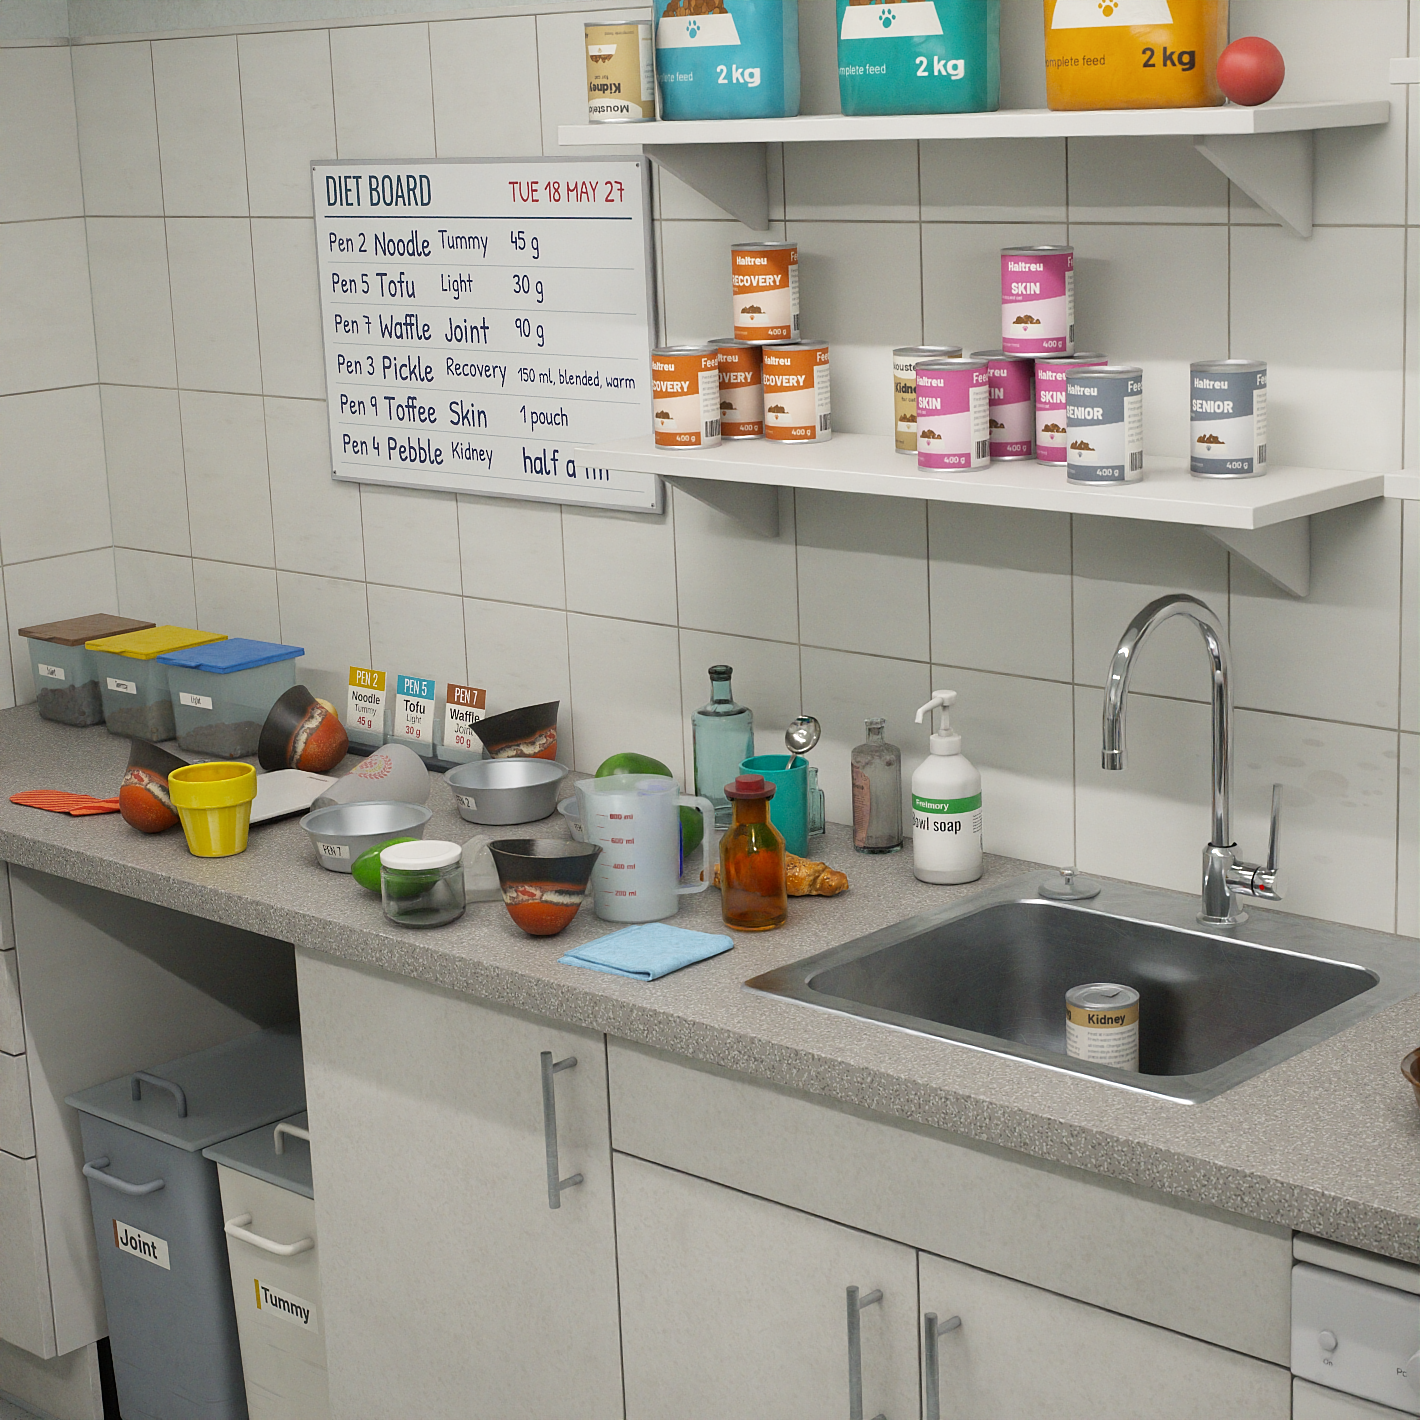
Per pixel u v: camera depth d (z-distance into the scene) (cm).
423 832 325.3
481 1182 300.8
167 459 414.5
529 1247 297.2
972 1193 252.0
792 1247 269.4
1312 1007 277.7
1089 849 309.7
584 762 364.0
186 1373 361.9
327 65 373.0
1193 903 296.0
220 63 388.5
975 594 314.0
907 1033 260.6
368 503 384.3
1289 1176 223.9
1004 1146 243.0
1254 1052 251.3
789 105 302.6
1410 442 272.9
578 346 348.1
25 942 362.1
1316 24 271.3
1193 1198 229.8
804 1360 271.3
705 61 302.6
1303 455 281.5
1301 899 291.7
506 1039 293.3
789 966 280.4
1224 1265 233.9
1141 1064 293.0
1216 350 286.2
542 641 365.2
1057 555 305.1
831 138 284.0
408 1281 313.2
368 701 379.2
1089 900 298.6
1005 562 310.2
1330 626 283.1
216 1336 357.5
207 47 389.8
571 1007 279.0
